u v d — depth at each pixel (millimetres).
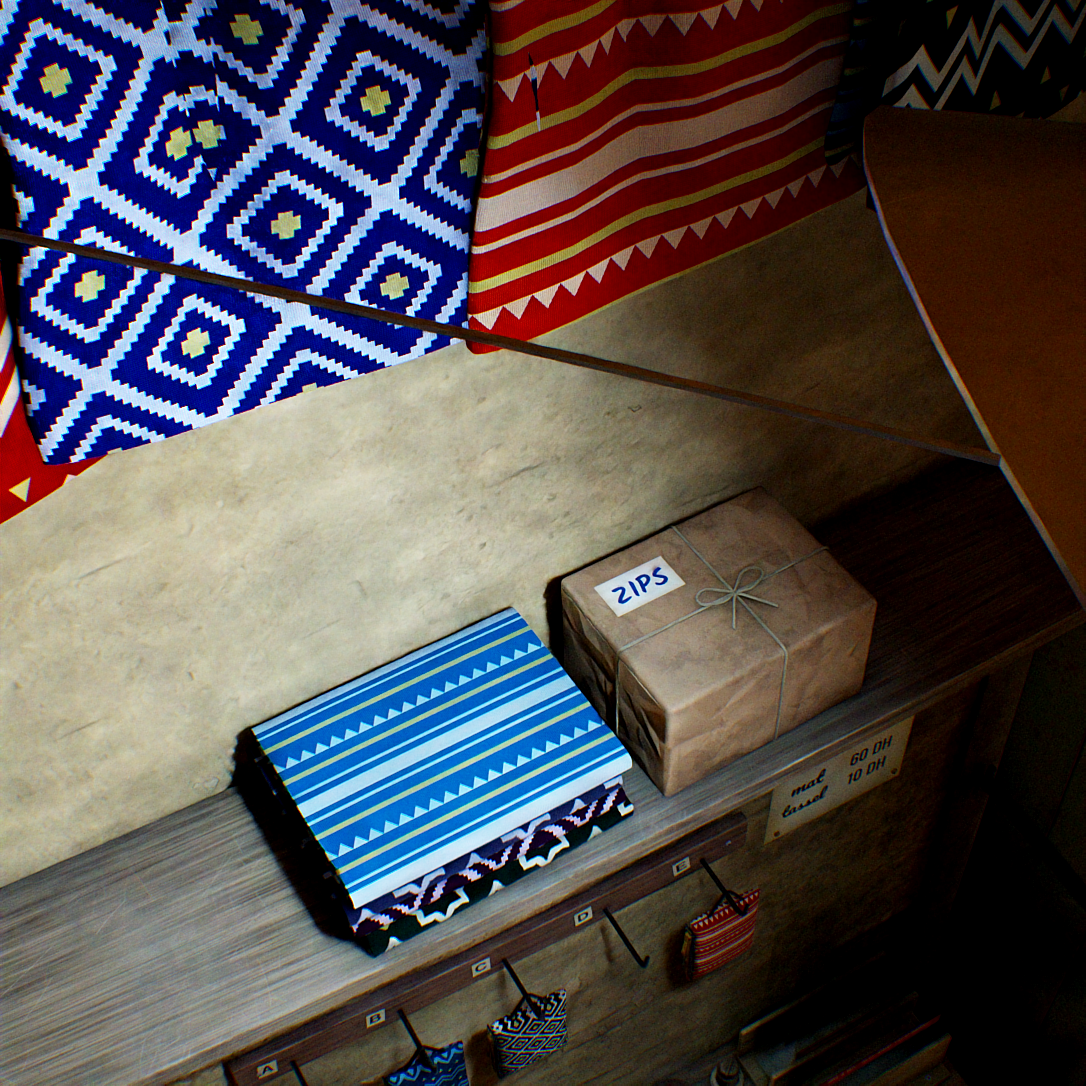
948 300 299
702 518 1225
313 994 1071
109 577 1011
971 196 323
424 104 781
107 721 1085
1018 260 306
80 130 707
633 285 928
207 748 1155
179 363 812
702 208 920
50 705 1049
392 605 1162
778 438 1273
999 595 1303
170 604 1051
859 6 894
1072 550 274
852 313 1216
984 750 1855
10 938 1105
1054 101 1032
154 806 1167
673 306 1112
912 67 888
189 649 1085
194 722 1128
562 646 1283
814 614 1153
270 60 722
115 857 1153
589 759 1101
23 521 947
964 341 293
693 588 1175
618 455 1185
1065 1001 1880
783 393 1237
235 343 823
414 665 1164
